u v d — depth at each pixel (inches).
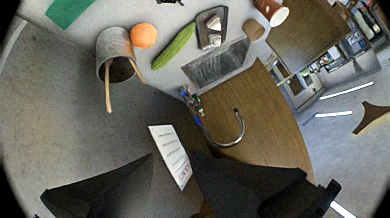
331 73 132.93
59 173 2.20
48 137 2.38
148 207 5.80
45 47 2.62
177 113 24.07
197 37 13.17
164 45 11.90
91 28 5.41
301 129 121.65
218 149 33.39
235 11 11.06
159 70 15.75
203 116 35.47
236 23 13.30
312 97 172.91
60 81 3.91
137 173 2.08
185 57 15.98
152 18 8.04
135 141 8.88
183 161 14.61
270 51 137.01
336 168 34.92
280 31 52.64
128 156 7.26
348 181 19.93
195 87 29.15
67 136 3.54
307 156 27.24
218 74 31.53
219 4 9.41
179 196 9.54
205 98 36.07
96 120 6.04
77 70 5.52
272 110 31.90
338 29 18.36
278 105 31.70
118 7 5.46
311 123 113.67
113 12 5.56
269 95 32.62
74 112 4.52
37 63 2.13
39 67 2.31
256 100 33.21
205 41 14.35
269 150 30.50
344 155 35.74
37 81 2.20
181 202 9.14
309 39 36.58
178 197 9.31
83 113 5.18
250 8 11.16
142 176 2.31
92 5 3.98
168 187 9.11
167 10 7.98
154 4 6.86
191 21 10.38
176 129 19.06
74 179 2.80
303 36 39.14
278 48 63.81
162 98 20.34
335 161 39.89
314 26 29.34
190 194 11.39
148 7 6.86
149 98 15.55
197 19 10.19
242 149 32.12
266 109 32.30
